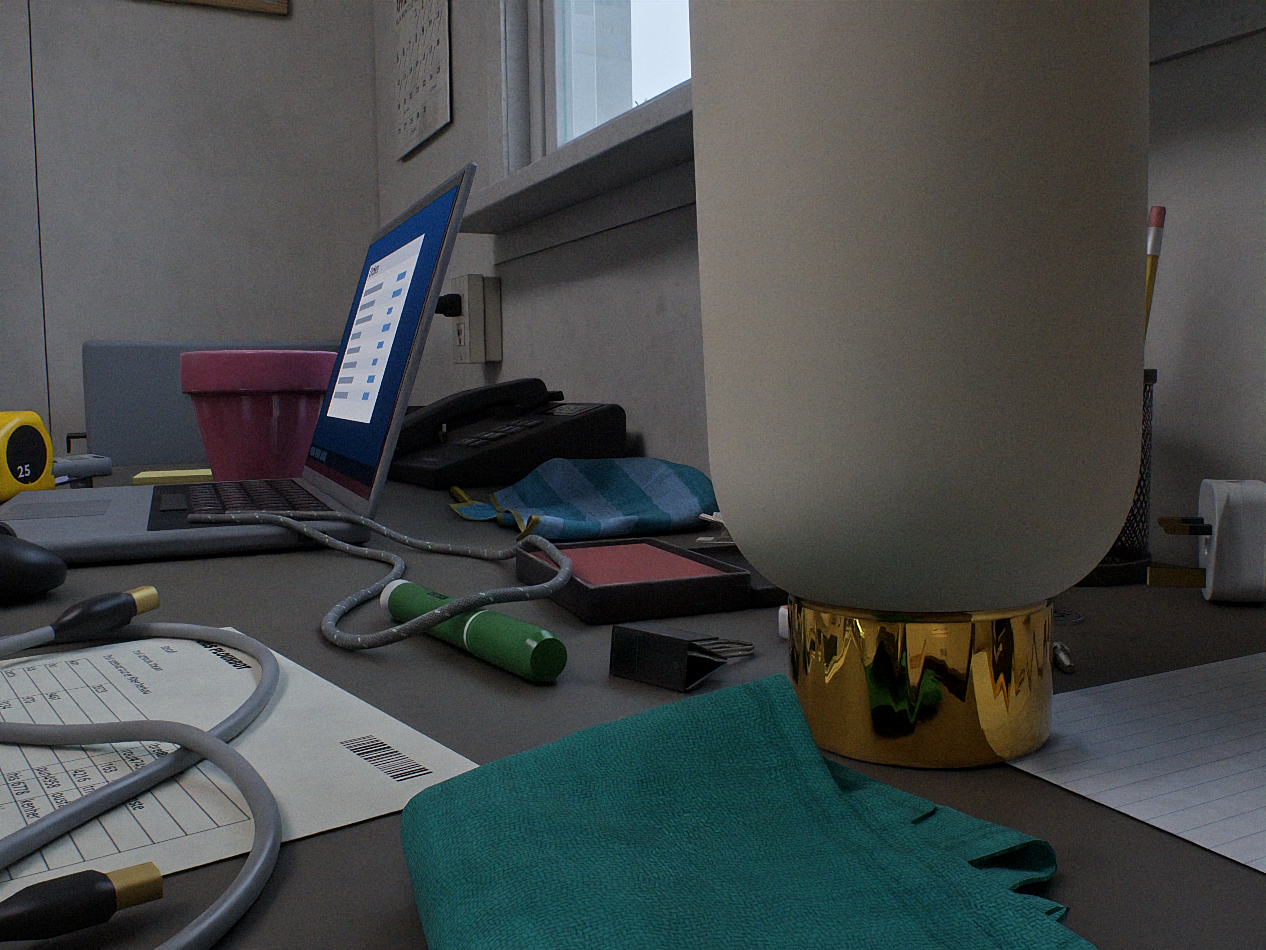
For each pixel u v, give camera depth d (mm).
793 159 235
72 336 1761
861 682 260
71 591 498
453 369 1611
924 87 220
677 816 183
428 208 707
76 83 1736
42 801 241
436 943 158
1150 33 523
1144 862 205
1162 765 253
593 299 1147
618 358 1099
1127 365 241
